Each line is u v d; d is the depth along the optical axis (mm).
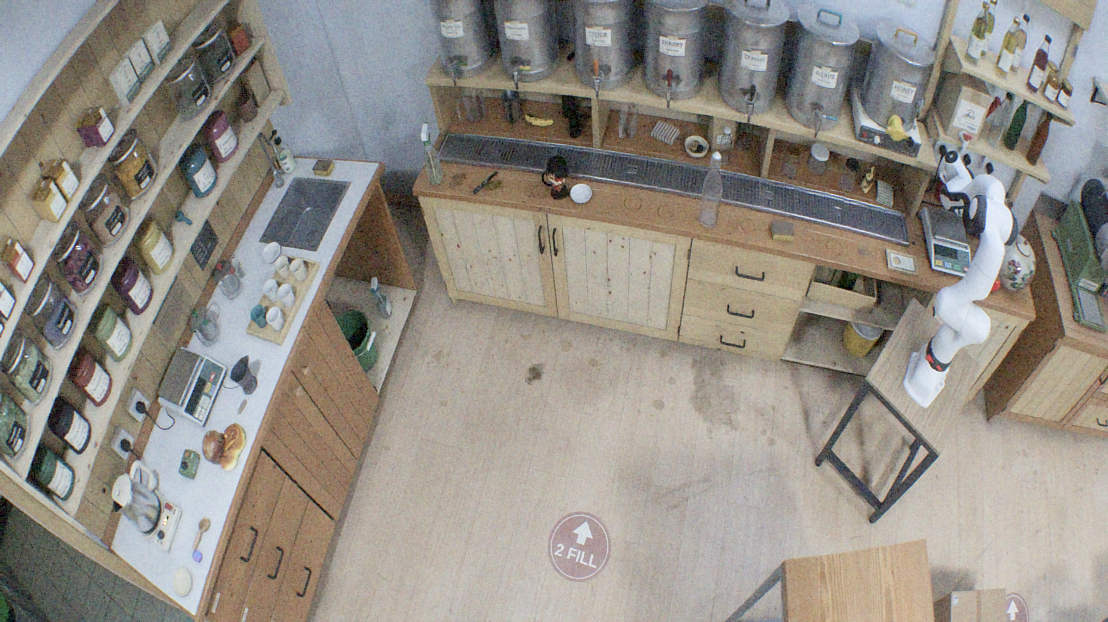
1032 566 2066
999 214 1481
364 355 2832
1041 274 2062
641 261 2529
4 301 1056
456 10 2169
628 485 2640
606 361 2967
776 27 1863
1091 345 1760
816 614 1370
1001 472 2363
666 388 2861
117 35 1446
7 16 939
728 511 2523
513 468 2733
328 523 2469
